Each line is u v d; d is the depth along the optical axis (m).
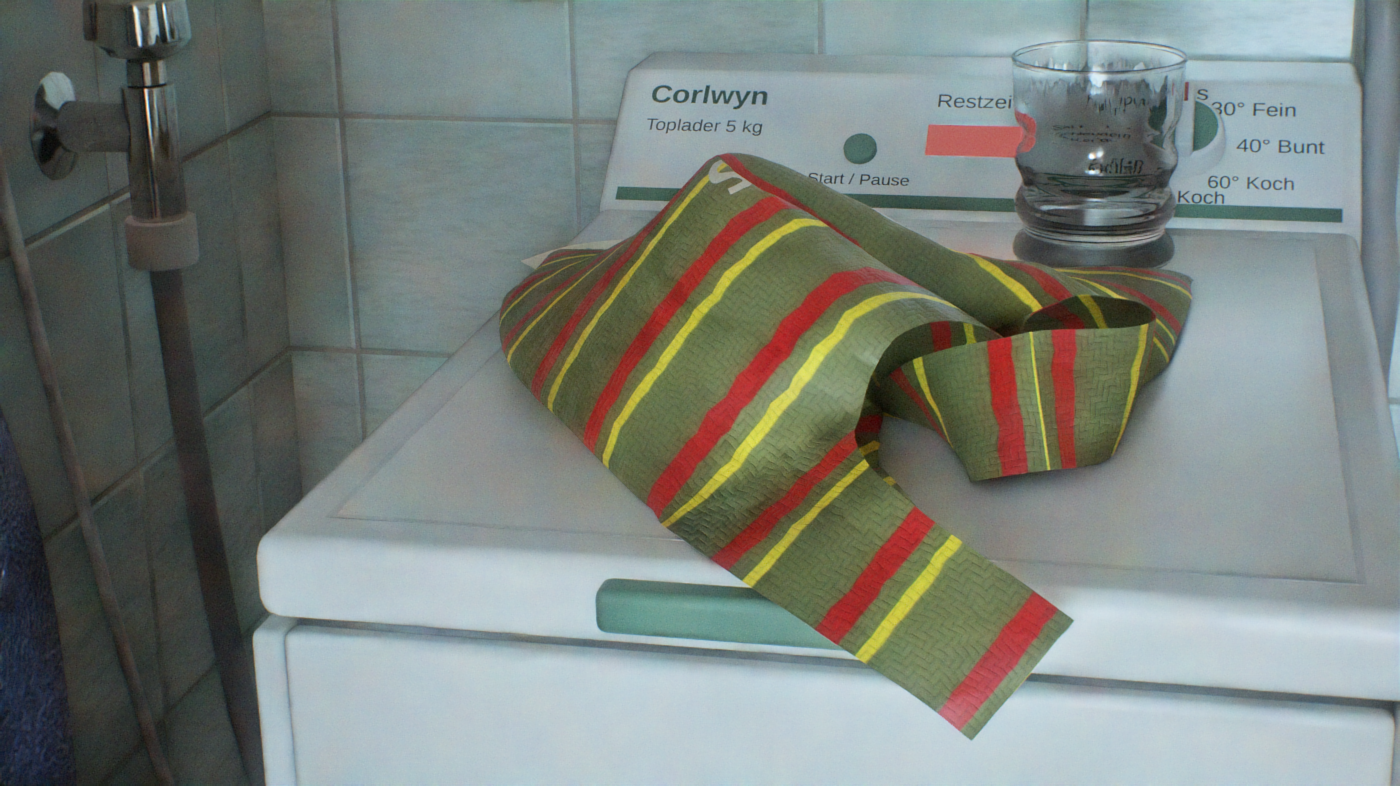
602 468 0.841
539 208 1.378
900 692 0.745
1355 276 1.058
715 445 0.791
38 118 1.115
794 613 0.727
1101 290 0.957
